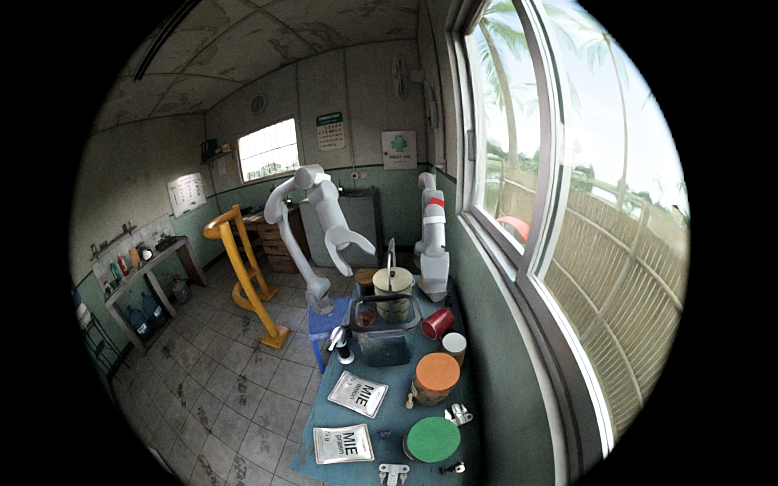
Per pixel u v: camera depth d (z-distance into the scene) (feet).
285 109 6.210
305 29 3.075
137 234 3.576
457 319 2.217
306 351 4.273
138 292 3.418
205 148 6.610
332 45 4.475
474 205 2.693
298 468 0.695
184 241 5.464
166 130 4.108
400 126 6.185
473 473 0.573
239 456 1.345
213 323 4.788
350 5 2.278
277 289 6.568
